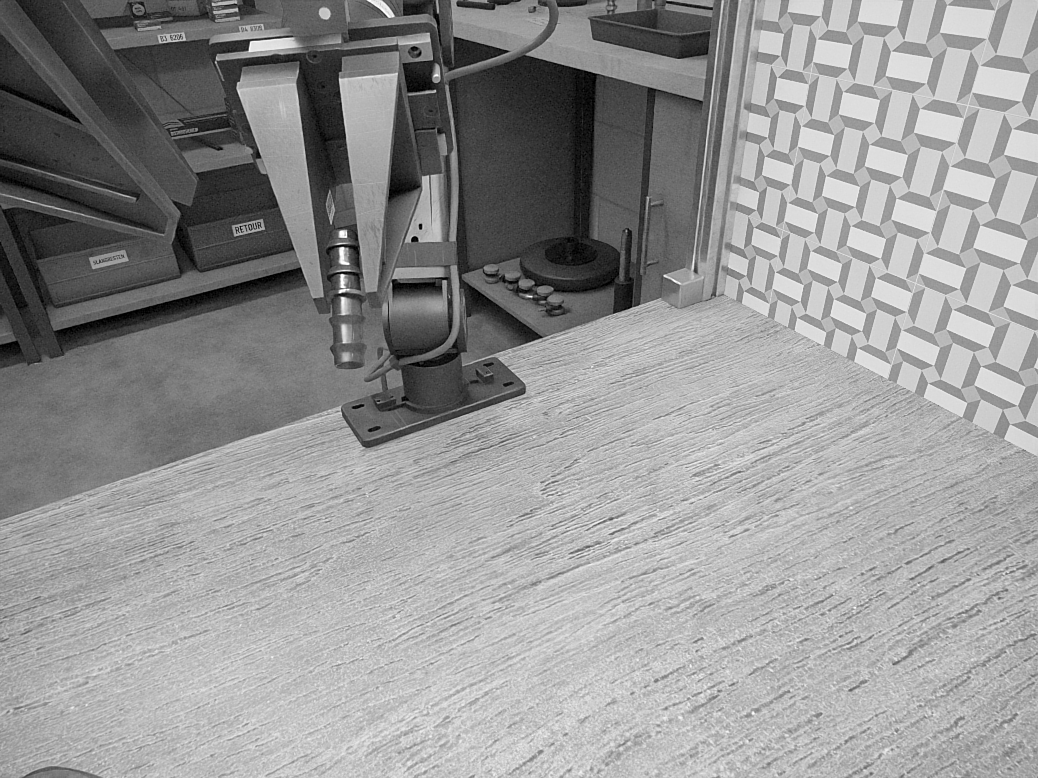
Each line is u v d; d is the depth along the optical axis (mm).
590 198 2686
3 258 2632
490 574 614
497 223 2535
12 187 252
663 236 1555
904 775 469
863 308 836
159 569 627
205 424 2112
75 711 520
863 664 536
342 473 725
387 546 643
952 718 500
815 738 491
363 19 355
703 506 675
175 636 570
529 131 2439
